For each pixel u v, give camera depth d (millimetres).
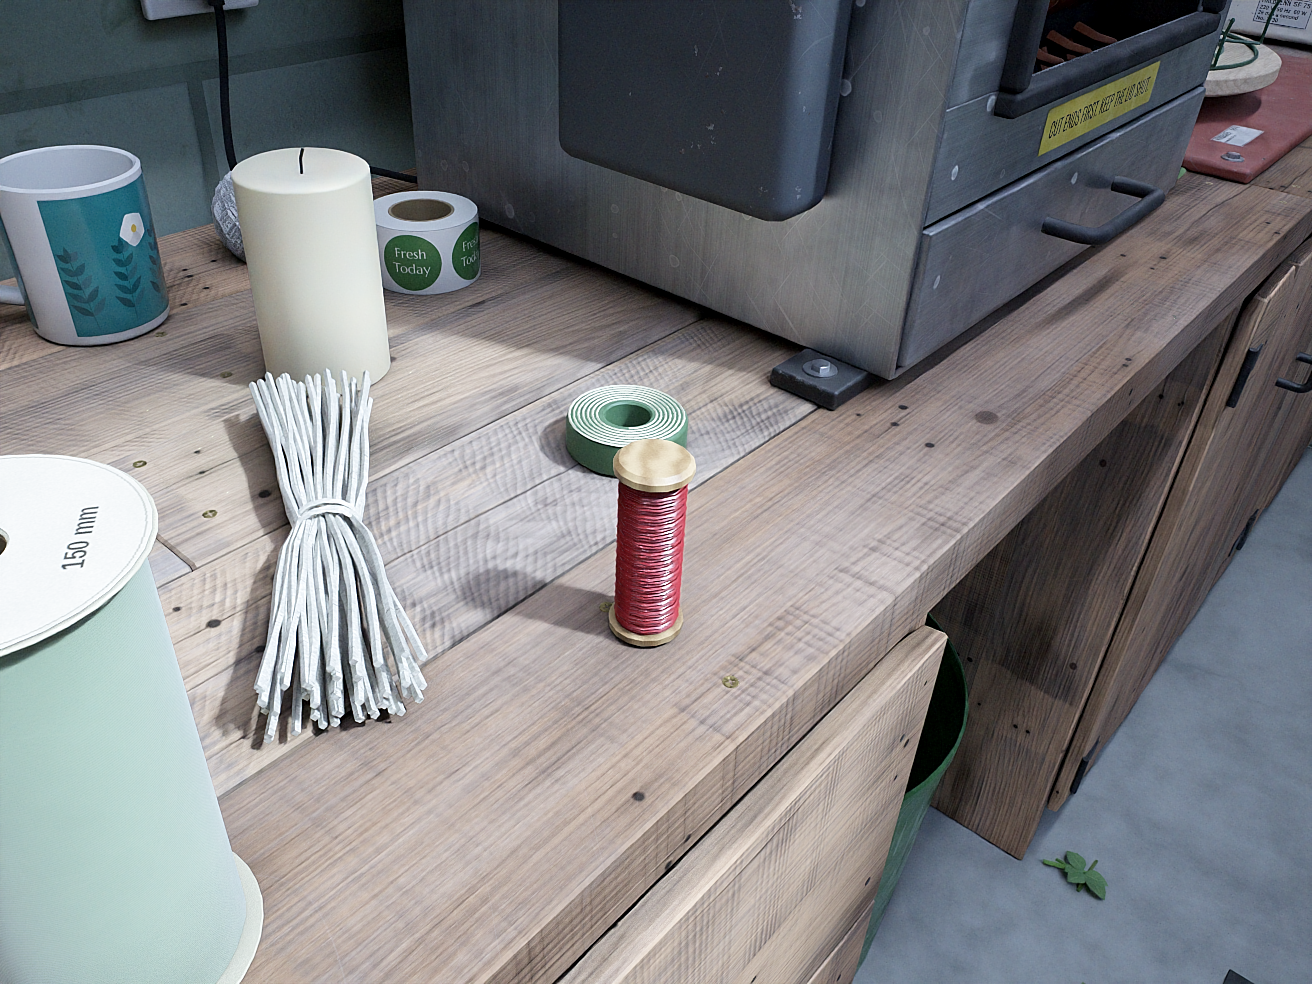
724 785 414
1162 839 1479
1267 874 1440
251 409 588
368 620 431
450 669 432
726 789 417
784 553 503
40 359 624
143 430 567
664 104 579
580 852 363
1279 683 1744
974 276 642
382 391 610
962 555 538
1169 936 1357
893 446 585
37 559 239
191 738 287
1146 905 1392
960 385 646
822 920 628
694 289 691
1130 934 1357
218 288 712
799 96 531
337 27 842
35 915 263
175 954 297
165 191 789
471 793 382
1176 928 1367
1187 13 852
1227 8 829
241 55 793
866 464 569
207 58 774
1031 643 1278
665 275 702
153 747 265
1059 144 671
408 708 413
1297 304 1135
